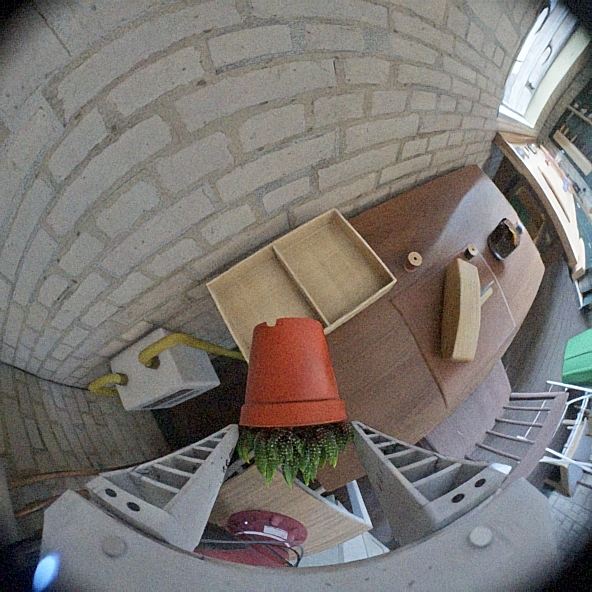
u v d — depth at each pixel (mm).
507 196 1093
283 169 356
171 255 386
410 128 370
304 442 102
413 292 453
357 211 584
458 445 527
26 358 232
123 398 495
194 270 465
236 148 280
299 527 335
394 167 485
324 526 337
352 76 223
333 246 440
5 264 91
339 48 167
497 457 678
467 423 552
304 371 114
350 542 415
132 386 506
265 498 389
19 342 190
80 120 93
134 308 445
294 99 242
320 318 384
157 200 278
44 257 189
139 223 292
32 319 220
